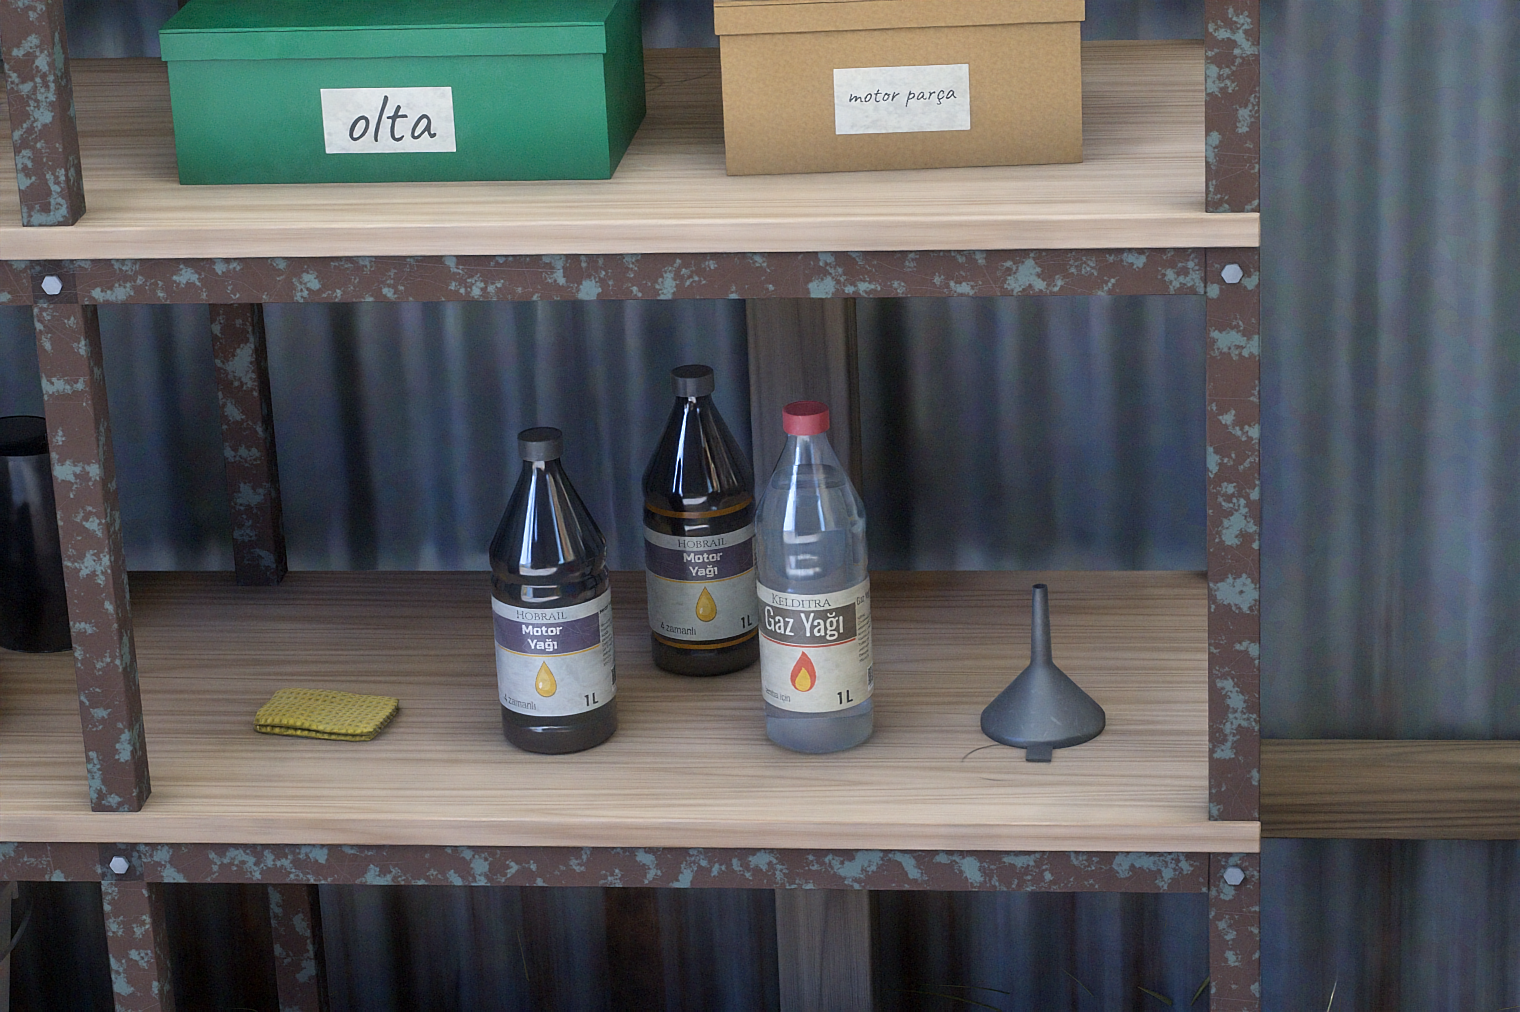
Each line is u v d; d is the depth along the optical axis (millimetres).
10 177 2685
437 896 3362
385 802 2711
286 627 3025
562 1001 3389
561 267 2534
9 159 2731
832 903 3215
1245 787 2609
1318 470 3125
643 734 2800
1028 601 3004
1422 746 3171
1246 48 2429
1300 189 3035
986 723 2771
